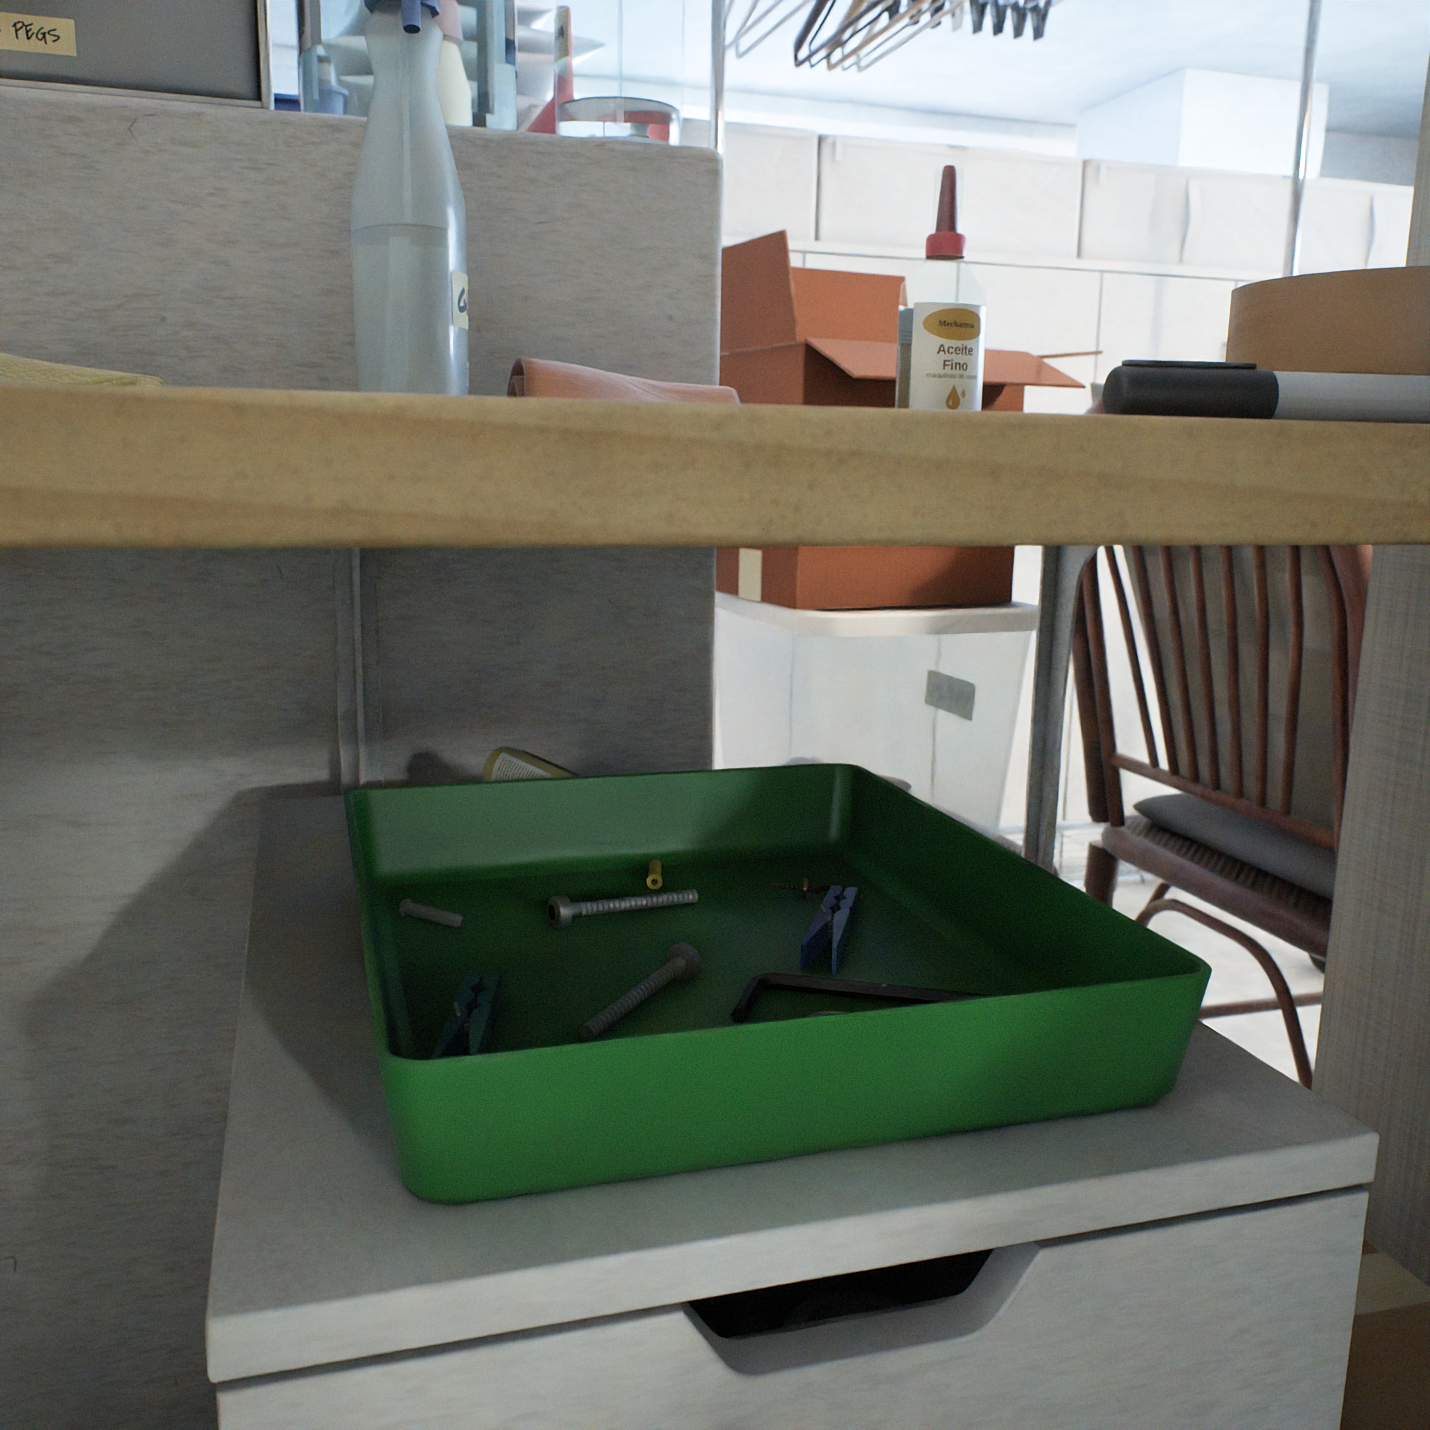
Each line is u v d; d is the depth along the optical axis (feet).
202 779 2.536
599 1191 1.144
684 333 2.639
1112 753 4.964
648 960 1.634
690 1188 1.151
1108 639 8.761
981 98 14.727
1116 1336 1.218
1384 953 2.982
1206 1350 1.254
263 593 2.503
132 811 2.510
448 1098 1.066
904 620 4.048
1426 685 2.838
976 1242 1.152
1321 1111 1.308
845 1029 1.157
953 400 2.428
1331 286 1.334
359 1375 1.007
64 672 2.429
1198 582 4.240
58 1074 2.563
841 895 1.806
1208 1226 1.225
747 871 1.993
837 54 13.218
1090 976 1.462
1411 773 2.887
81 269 2.313
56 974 2.526
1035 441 0.985
